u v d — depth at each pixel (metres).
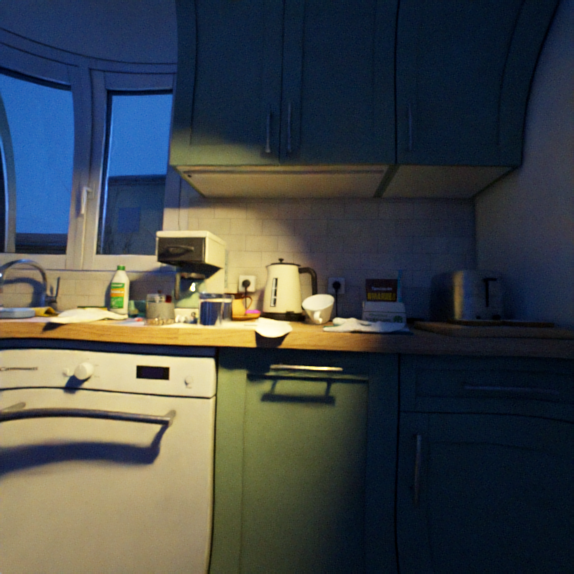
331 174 1.075
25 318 0.841
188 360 0.734
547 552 0.686
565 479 0.688
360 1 1.055
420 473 0.661
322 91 1.047
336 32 1.056
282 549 0.719
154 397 0.739
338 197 1.335
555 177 0.857
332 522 0.715
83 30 1.478
